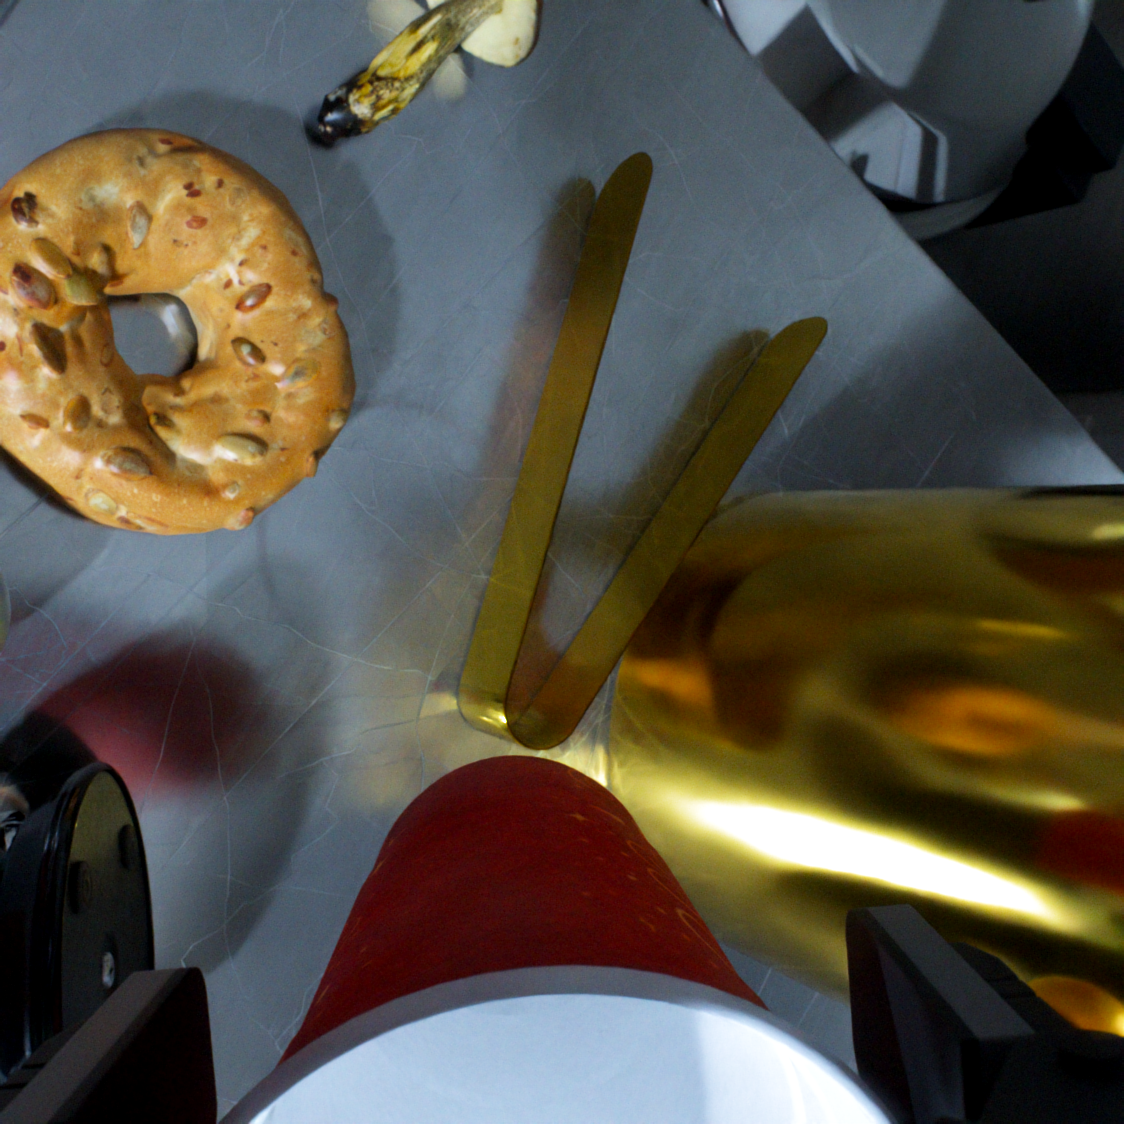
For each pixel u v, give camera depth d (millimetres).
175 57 264
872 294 402
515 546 312
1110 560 238
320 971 297
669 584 342
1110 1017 212
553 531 331
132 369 263
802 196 380
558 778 193
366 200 293
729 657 304
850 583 286
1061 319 884
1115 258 874
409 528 305
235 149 273
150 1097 111
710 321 360
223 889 281
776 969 327
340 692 296
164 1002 117
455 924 126
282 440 256
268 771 286
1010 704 232
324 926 297
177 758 273
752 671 295
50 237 226
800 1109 135
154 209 240
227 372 252
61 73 251
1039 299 913
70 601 258
